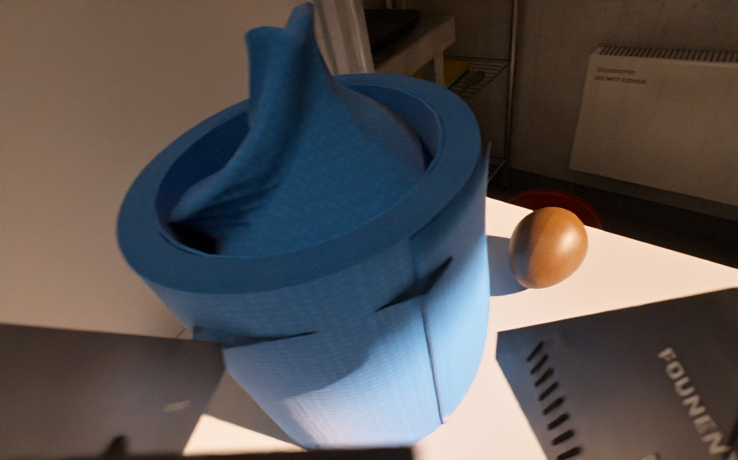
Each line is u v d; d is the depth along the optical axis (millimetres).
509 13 1217
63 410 61
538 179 1534
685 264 319
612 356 67
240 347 165
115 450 72
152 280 149
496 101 1438
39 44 230
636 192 1321
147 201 194
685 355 51
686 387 51
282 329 150
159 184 205
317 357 165
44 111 241
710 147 1022
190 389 104
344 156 182
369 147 185
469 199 163
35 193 250
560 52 1195
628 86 1053
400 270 147
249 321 147
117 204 290
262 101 176
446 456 251
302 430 235
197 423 108
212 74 317
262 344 159
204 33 302
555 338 87
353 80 259
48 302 274
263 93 178
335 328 153
